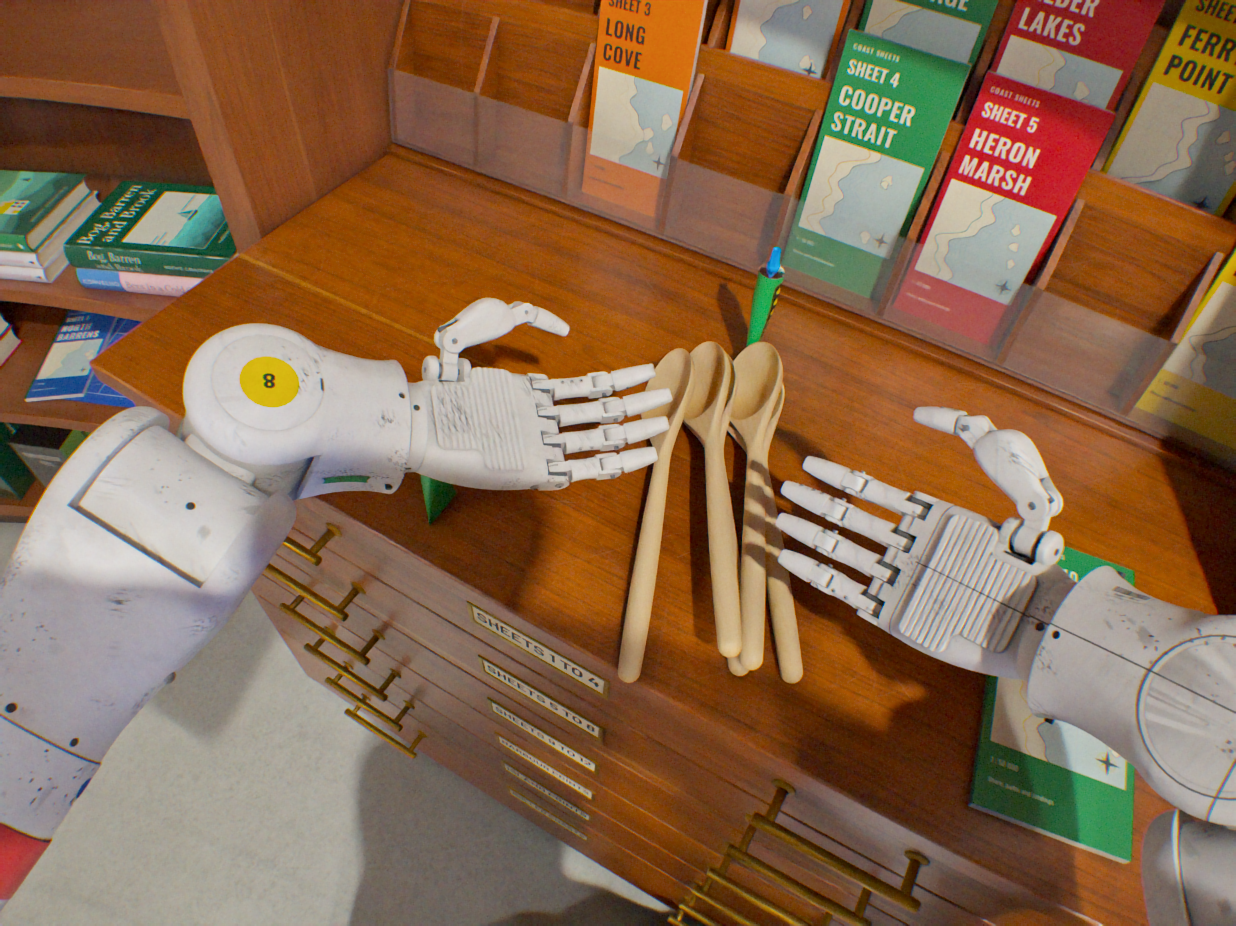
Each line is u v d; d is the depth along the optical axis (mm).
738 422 636
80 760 304
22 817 282
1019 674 351
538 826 1130
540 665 638
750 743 494
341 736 1322
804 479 634
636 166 812
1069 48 589
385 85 874
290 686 1374
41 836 294
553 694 672
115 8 849
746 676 523
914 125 652
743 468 638
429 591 654
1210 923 245
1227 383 636
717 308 766
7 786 278
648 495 591
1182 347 640
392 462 421
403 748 1075
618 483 622
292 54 741
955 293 721
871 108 662
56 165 1179
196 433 372
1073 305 642
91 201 1066
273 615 1072
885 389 705
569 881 1195
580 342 725
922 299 741
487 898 1172
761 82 703
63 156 1165
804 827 590
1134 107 589
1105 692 291
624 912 1169
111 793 1231
